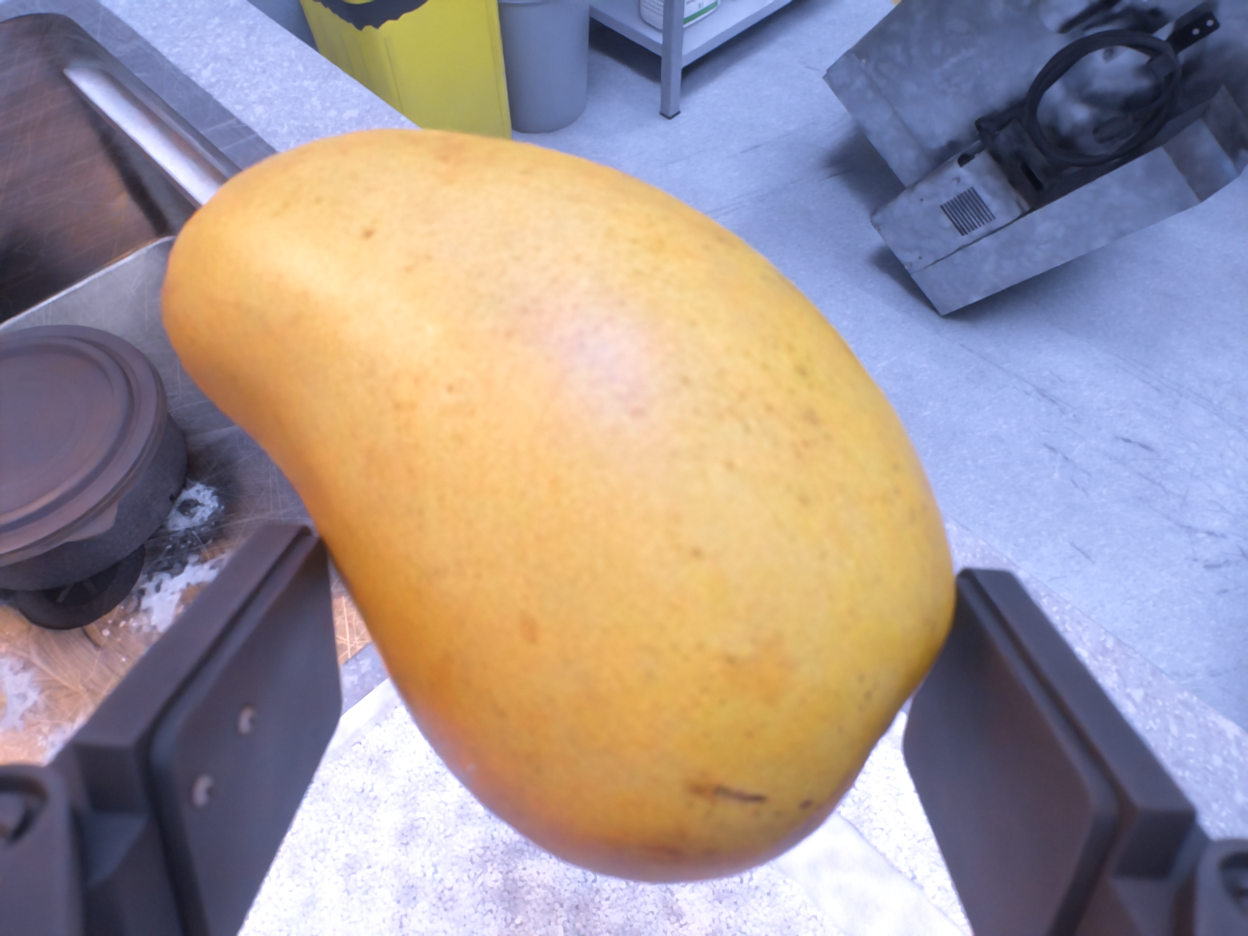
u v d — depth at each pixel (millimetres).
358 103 473
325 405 89
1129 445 1407
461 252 88
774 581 77
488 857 258
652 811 79
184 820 71
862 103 1515
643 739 77
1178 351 1514
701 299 85
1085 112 1276
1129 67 1196
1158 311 1566
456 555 81
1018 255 1369
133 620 510
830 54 2029
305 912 251
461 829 263
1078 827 71
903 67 1416
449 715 86
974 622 93
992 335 1542
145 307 650
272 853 91
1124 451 1400
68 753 75
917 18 1344
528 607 78
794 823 82
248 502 553
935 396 1469
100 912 65
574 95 1843
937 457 1400
